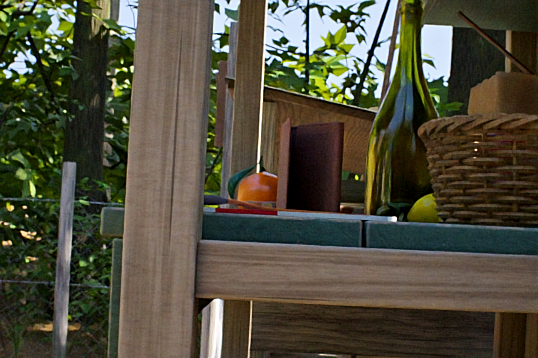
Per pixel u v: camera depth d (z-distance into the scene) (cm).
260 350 214.8
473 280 75.8
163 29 76.1
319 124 116.0
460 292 75.8
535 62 200.8
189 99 75.9
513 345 198.6
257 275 76.1
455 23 197.8
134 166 75.7
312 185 116.2
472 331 214.1
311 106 214.2
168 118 75.9
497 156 89.9
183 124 75.8
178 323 75.2
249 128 201.2
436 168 98.8
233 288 76.0
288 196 113.4
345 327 214.6
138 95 76.0
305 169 117.3
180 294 75.3
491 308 75.7
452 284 75.8
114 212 80.8
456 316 214.3
